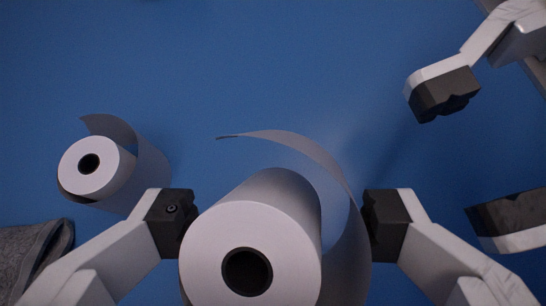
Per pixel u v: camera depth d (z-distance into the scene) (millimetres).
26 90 281
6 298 187
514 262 203
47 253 212
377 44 280
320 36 287
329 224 220
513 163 230
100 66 288
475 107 250
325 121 252
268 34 292
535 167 228
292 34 290
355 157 238
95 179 182
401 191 88
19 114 271
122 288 80
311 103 259
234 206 77
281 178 110
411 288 201
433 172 230
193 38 295
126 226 79
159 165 219
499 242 79
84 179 182
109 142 191
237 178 237
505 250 78
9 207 237
